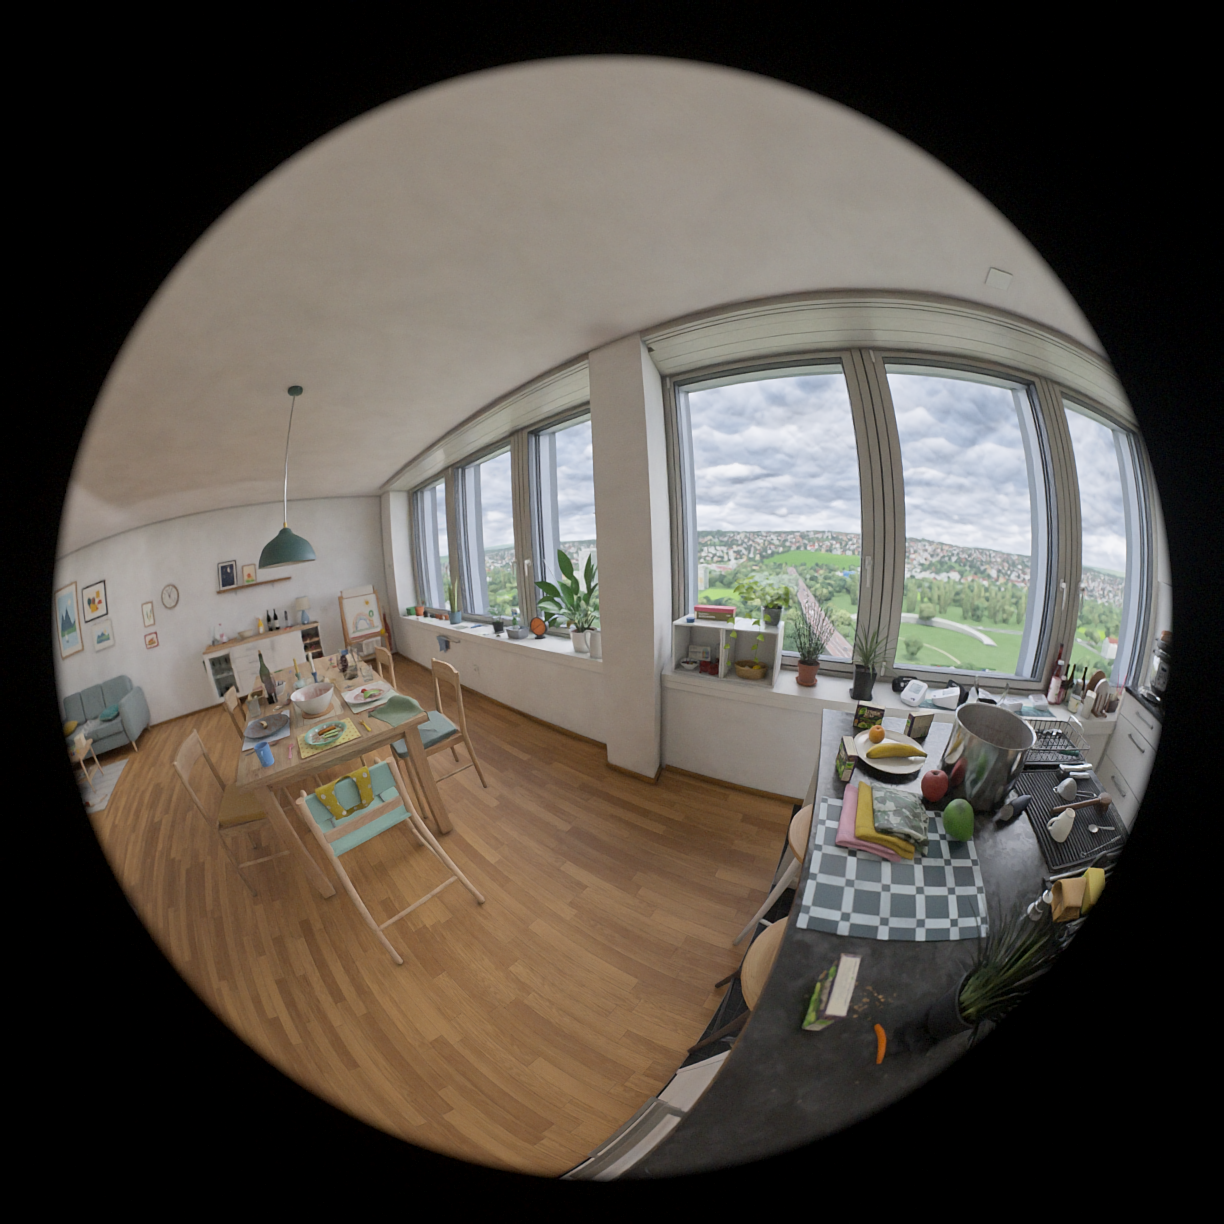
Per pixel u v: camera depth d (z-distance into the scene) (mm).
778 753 1544
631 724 1871
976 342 531
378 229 363
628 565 1675
